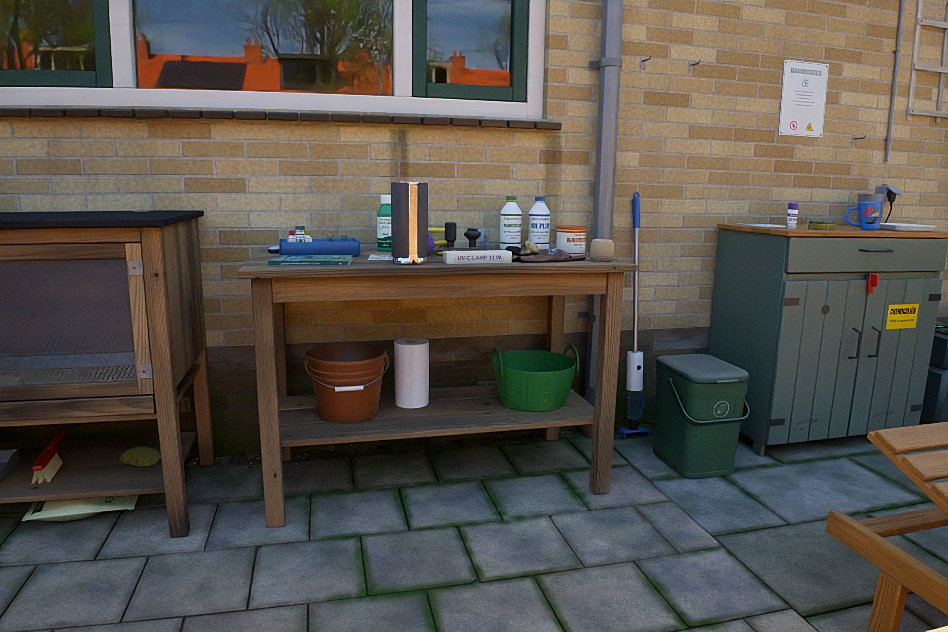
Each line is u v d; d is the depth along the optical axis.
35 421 1.696
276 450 1.875
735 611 1.555
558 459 2.459
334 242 2.066
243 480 2.231
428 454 2.497
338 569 1.719
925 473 1.281
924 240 2.446
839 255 2.359
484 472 2.337
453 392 2.426
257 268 1.767
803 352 2.407
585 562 1.772
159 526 1.906
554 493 2.182
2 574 1.626
